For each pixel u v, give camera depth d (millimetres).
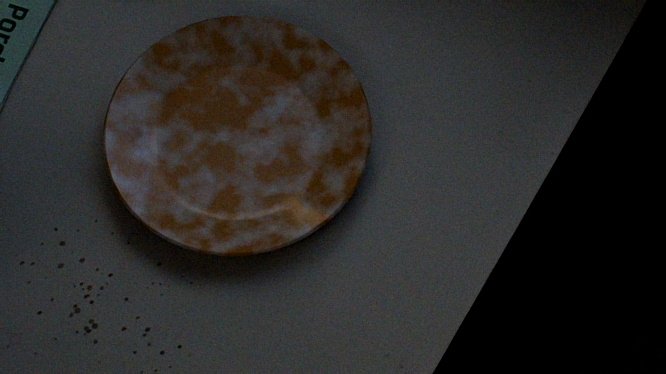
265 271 1107
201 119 1154
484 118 1167
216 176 1133
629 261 1410
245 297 1098
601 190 1858
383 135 1159
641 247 1417
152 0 1210
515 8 1213
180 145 1144
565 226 1425
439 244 1119
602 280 1401
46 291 1097
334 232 1122
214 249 1092
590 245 1416
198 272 1106
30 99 1168
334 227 1124
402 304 1097
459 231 1124
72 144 1151
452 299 1100
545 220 1427
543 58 1192
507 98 1175
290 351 1080
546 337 1375
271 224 1110
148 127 1149
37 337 1081
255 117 1156
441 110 1170
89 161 1145
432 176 1144
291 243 1096
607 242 1418
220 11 1207
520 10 1212
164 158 1139
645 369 1362
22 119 1160
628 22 1209
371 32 1200
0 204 1128
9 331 1083
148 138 1145
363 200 1134
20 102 1167
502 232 1124
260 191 1128
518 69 1187
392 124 1163
